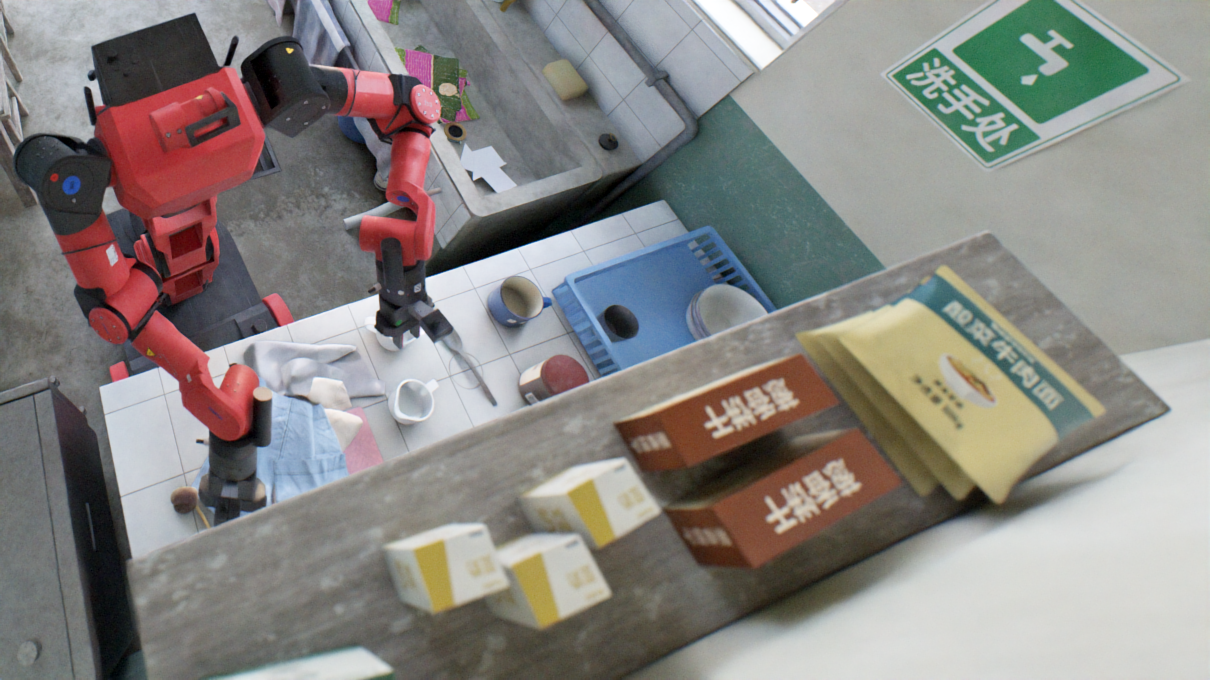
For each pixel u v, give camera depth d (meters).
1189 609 0.375
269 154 2.639
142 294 1.164
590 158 1.751
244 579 0.588
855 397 0.666
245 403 1.140
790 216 1.388
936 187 1.129
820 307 0.732
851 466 0.580
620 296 1.526
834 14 1.217
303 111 1.159
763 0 1.456
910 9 1.105
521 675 0.554
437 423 1.385
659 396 0.678
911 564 0.560
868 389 0.647
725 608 0.581
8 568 1.189
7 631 1.139
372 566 0.595
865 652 0.456
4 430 1.315
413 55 2.167
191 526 1.277
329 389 1.406
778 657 0.493
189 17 1.196
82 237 1.095
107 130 1.109
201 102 1.021
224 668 0.554
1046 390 0.614
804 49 1.282
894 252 1.215
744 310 1.455
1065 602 0.426
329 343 1.474
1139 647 0.360
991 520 0.585
